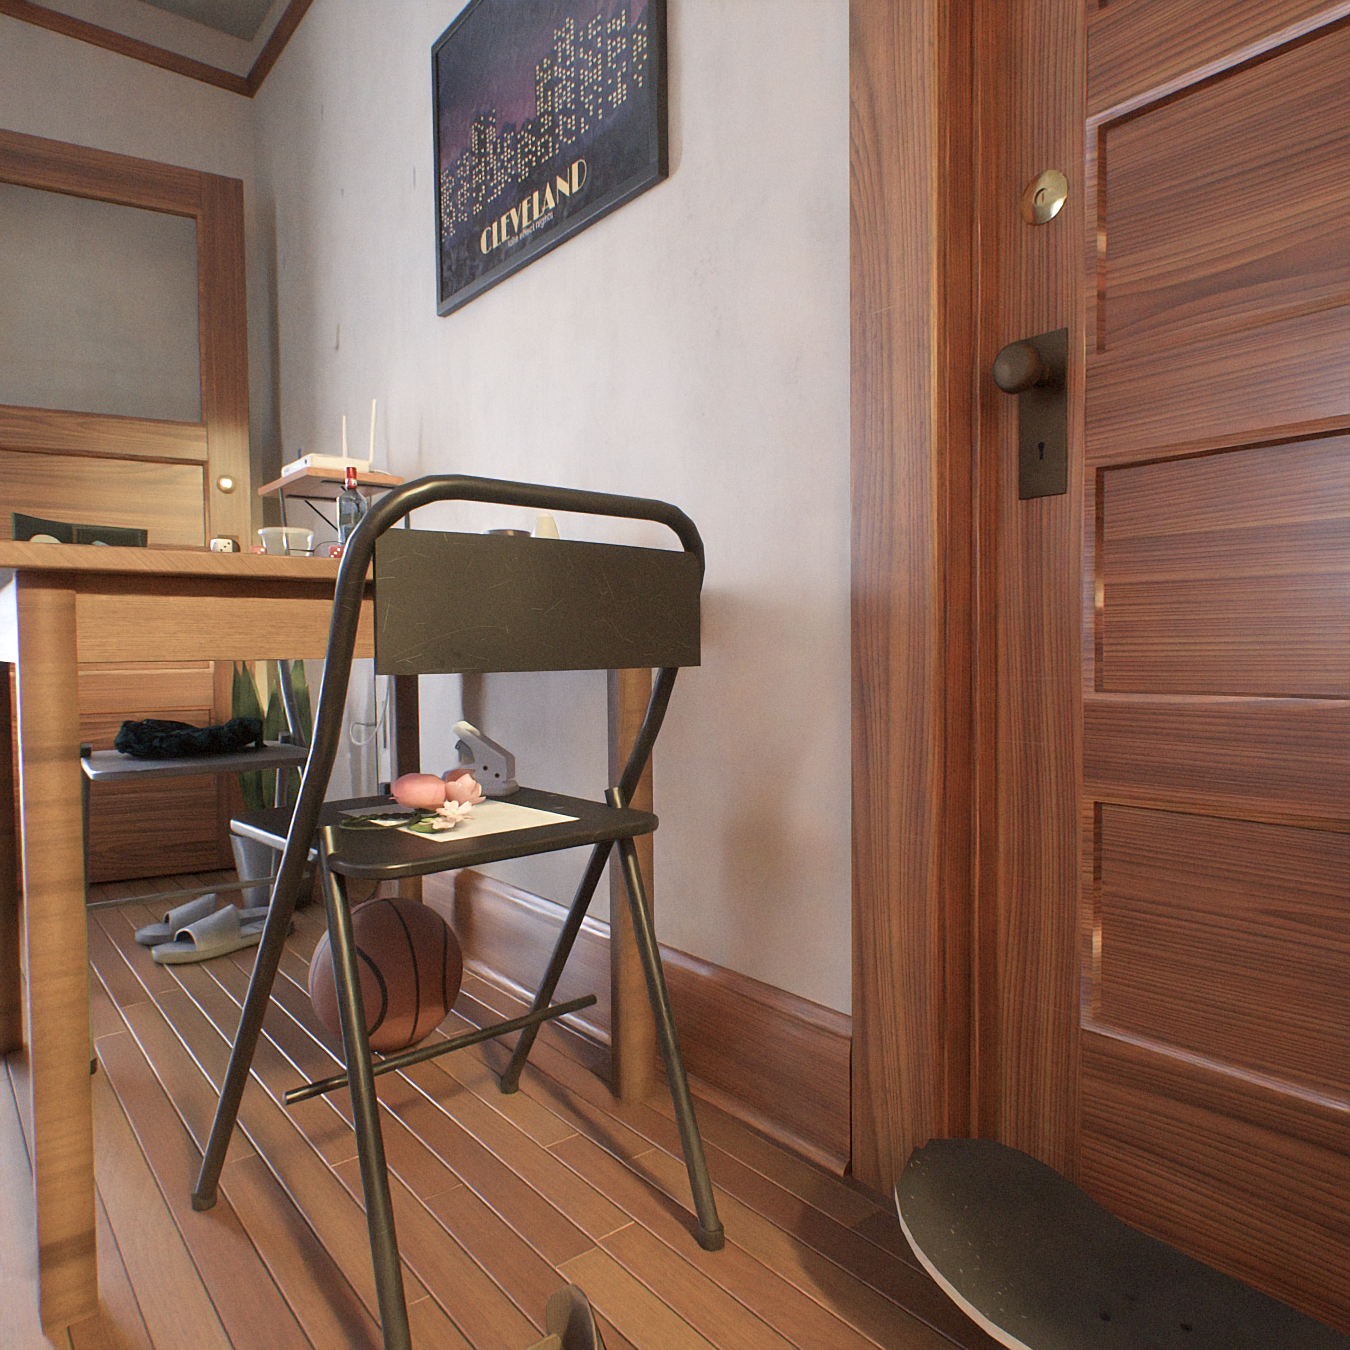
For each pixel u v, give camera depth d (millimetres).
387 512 754
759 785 1267
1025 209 1025
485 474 1839
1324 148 825
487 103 1755
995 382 993
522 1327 887
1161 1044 945
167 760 1603
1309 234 835
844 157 1122
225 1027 1600
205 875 2685
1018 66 1030
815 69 1153
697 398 1342
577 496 865
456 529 1943
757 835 1273
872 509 1081
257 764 1583
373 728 2307
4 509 2465
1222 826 905
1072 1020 1014
